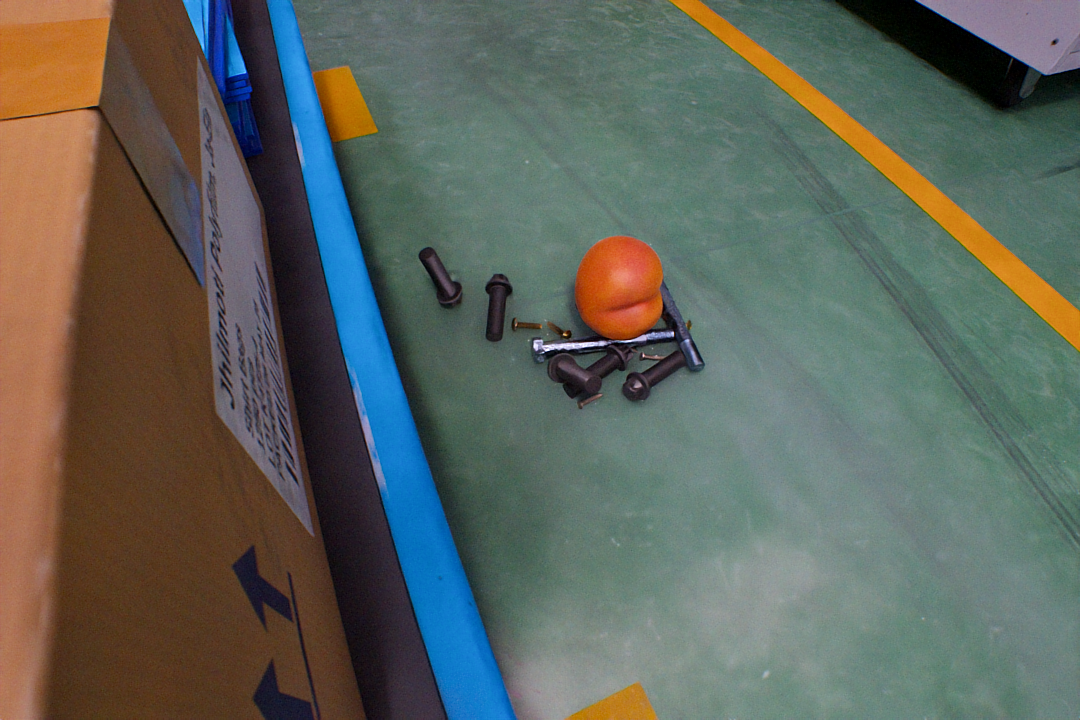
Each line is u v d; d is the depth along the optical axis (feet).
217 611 0.368
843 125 2.769
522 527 1.510
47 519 0.228
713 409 1.755
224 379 0.553
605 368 1.744
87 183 0.354
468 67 2.831
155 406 0.372
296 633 0.530
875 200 2.429
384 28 3.051
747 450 1.681
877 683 1.327
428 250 1.731
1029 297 2.152
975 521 1.588
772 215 2.305
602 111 2.658
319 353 0.999
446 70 2.803
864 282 2.123
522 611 1.387
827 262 2.169
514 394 1.741
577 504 1.556
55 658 0.205
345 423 0.925
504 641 1.344
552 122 2.577
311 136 1.385
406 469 0.902
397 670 0.724
